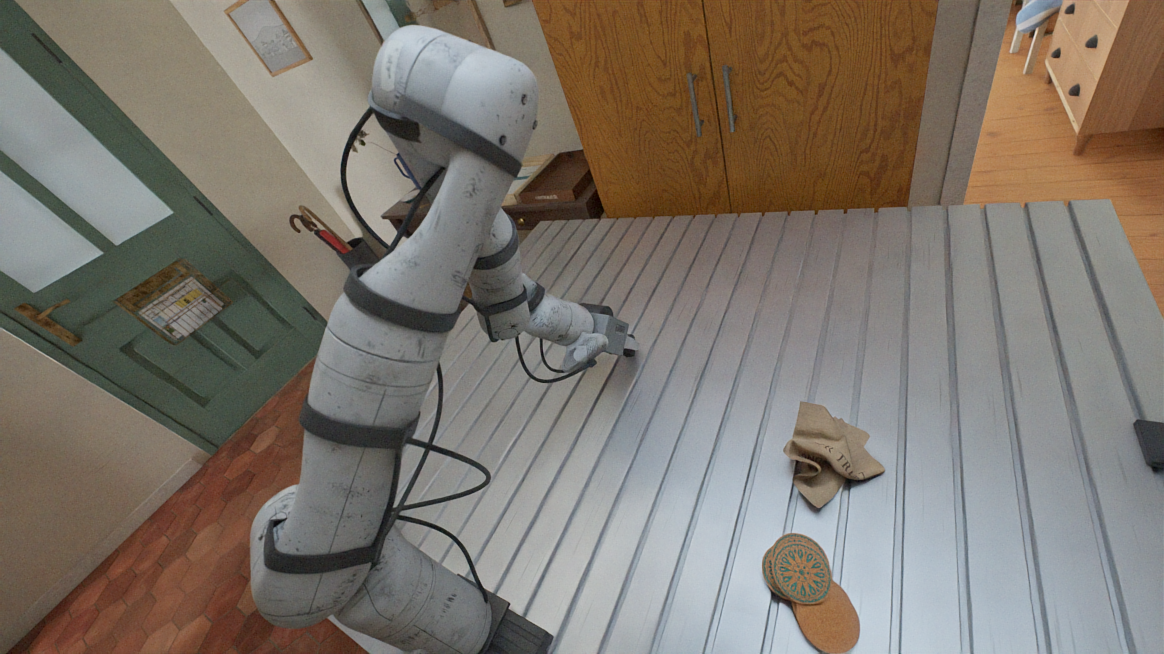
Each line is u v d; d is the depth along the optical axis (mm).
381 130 2282
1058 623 450
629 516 673
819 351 789
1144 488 504
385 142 2335
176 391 2438
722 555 594
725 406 757
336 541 370
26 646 1995
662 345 907
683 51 1038
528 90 323
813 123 1027
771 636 526
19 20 1895
